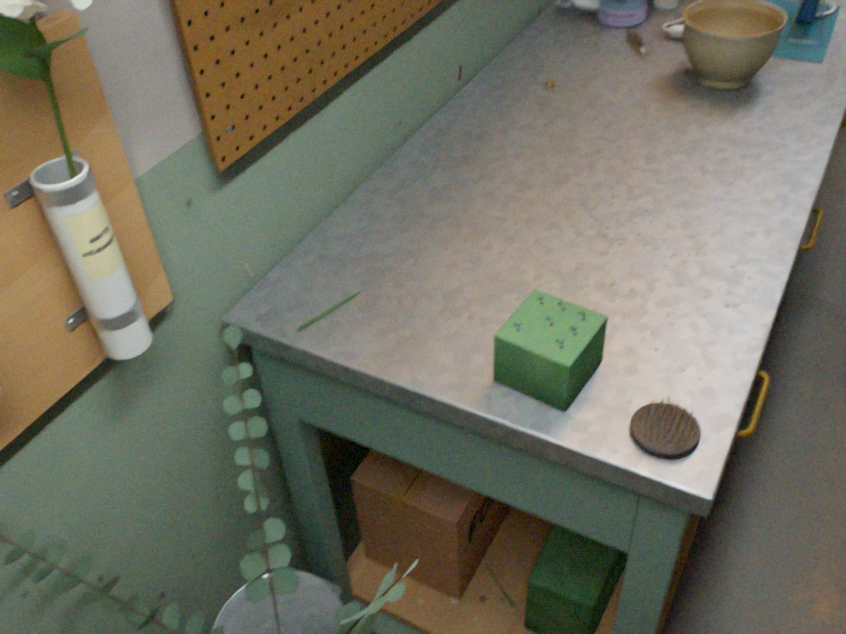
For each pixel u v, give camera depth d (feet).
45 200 2.254
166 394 3.203
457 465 3.231
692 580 5.560
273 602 3.604
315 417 3.540
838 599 5.404
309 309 3.309
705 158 3.990
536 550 4.978
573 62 4.847
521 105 4.488
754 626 5.298
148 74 2.658
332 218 3.778
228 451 3.704
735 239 3.502
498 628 4.621
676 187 3.818
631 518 2.899
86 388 2.816
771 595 5.450
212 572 3.880
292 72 3.195
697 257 3.425
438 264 3.482
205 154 3.006
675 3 5.341
